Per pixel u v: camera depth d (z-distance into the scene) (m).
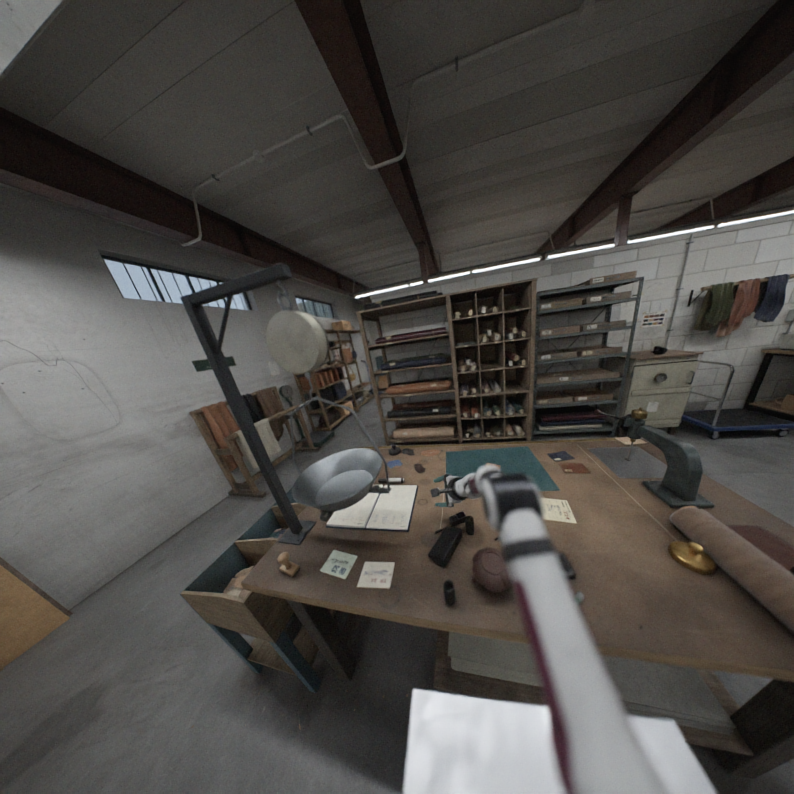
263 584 0.589
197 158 1.301
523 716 0.328
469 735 0.319
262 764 0.719
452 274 3.691
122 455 1.653
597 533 0.590
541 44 0.997
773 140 1.823
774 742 0.481
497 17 0.886
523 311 2.193
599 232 3.580
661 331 2.280
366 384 5.624
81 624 1.247
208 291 0.460
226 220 1.909
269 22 0.804
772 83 1.025
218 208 1.757
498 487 0.254
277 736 0.776
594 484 0.766
